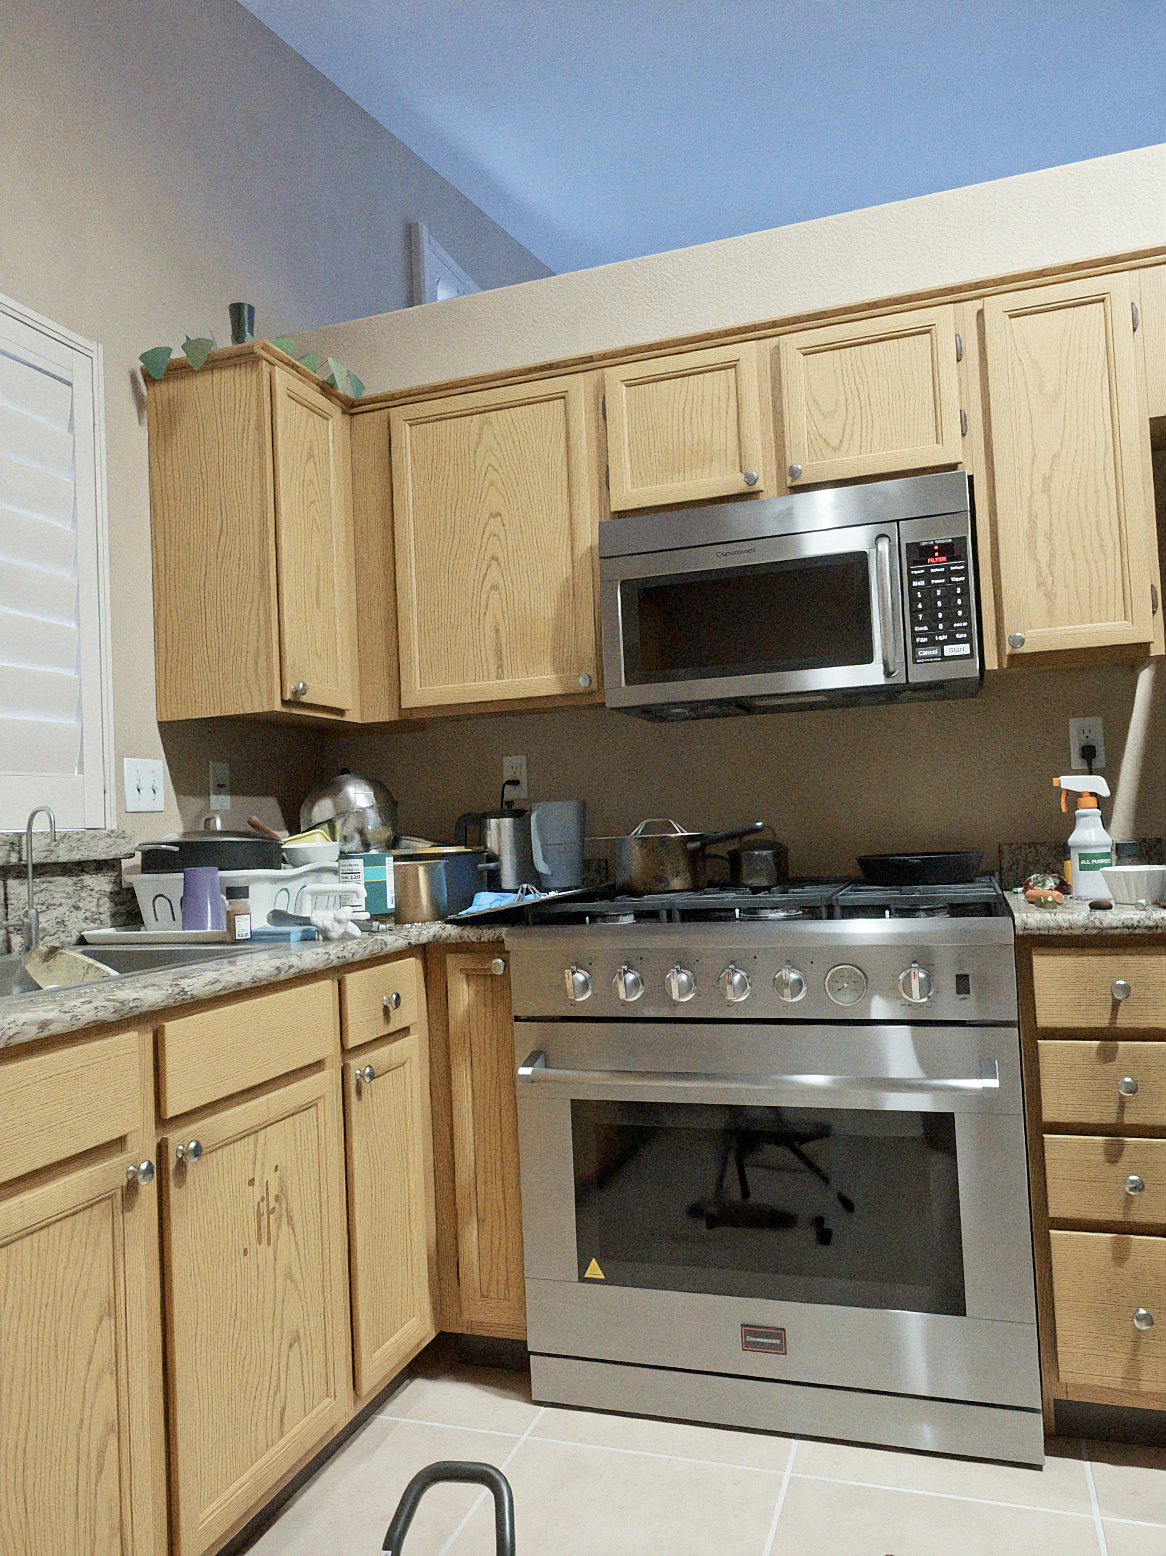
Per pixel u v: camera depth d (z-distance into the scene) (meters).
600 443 2.471
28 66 2.174
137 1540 1.376
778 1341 1.938
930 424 2.233
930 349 2.237
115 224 2.381
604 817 2.766
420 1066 2.192
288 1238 1.725
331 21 2.993
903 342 2.254
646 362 2.419
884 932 1.879
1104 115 4.074
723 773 2.673
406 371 2.791
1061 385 2.157
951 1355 1.849
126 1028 1.439
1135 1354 1.791
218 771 2.593
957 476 2.146
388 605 2.632
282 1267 1.706
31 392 2.096
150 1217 1.460
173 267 2.556
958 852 2.380
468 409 2.557
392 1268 2.021
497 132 3.723
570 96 3.531
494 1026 2.175
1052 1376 1.849
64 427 2.181
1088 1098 1.823
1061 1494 1.750
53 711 2.110
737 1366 1.963
